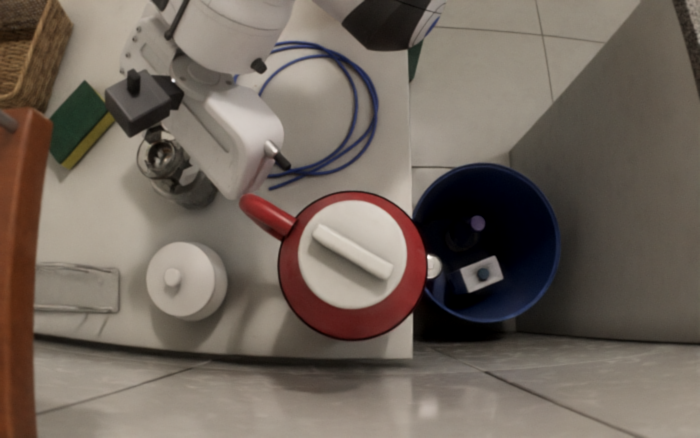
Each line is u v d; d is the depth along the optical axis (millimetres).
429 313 1294
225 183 429
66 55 638
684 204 557
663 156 609
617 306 737
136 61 442
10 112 114
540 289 908
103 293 562
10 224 108
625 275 718
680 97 556
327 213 307
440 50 1452
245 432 238
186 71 415
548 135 1074
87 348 553
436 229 1336
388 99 616
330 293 297
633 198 699
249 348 554
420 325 1288
